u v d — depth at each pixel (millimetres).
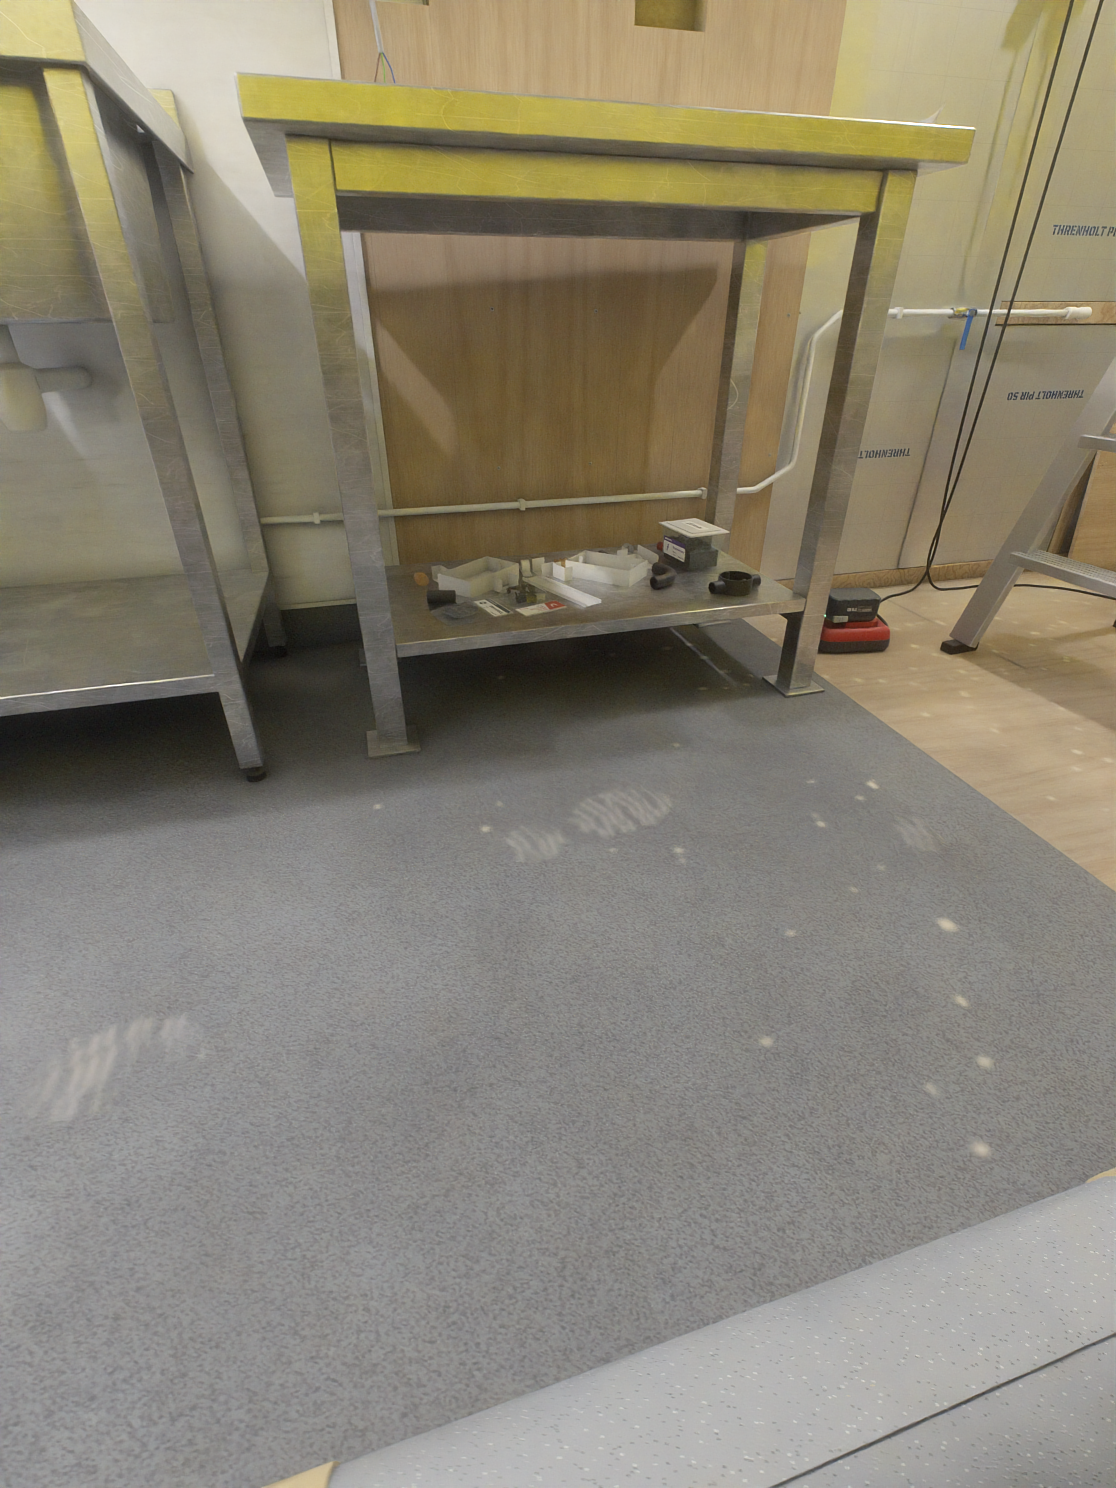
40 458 1301
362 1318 517
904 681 1440
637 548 1593
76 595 1330
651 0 1242
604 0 1187
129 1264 547
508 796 1091
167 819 1043
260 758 1109
